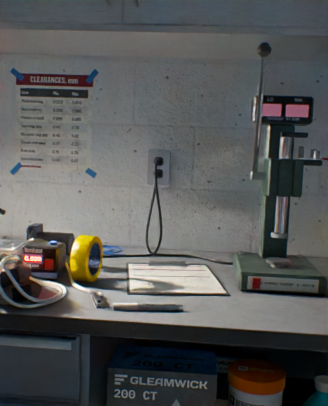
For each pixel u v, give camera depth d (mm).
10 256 1005
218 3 1237
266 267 1192
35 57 1613
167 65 1579
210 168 1599
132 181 1625
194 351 1153
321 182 1574
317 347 873
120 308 956
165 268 1319
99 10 1263
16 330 966
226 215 1609
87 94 1607
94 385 1009
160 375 1043
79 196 1645
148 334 897
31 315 912
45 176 1648
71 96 1613
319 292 1118
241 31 1238
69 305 978
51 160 1638
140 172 1620
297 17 1224
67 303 990
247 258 1293
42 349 961
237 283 1171
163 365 1068
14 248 1145
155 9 1251
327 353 1418
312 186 1577
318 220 1586
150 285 1138
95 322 903
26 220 1668
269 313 978
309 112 1237
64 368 961
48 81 1613
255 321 926
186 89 1582
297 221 1592
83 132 1620
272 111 1244
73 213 1652
